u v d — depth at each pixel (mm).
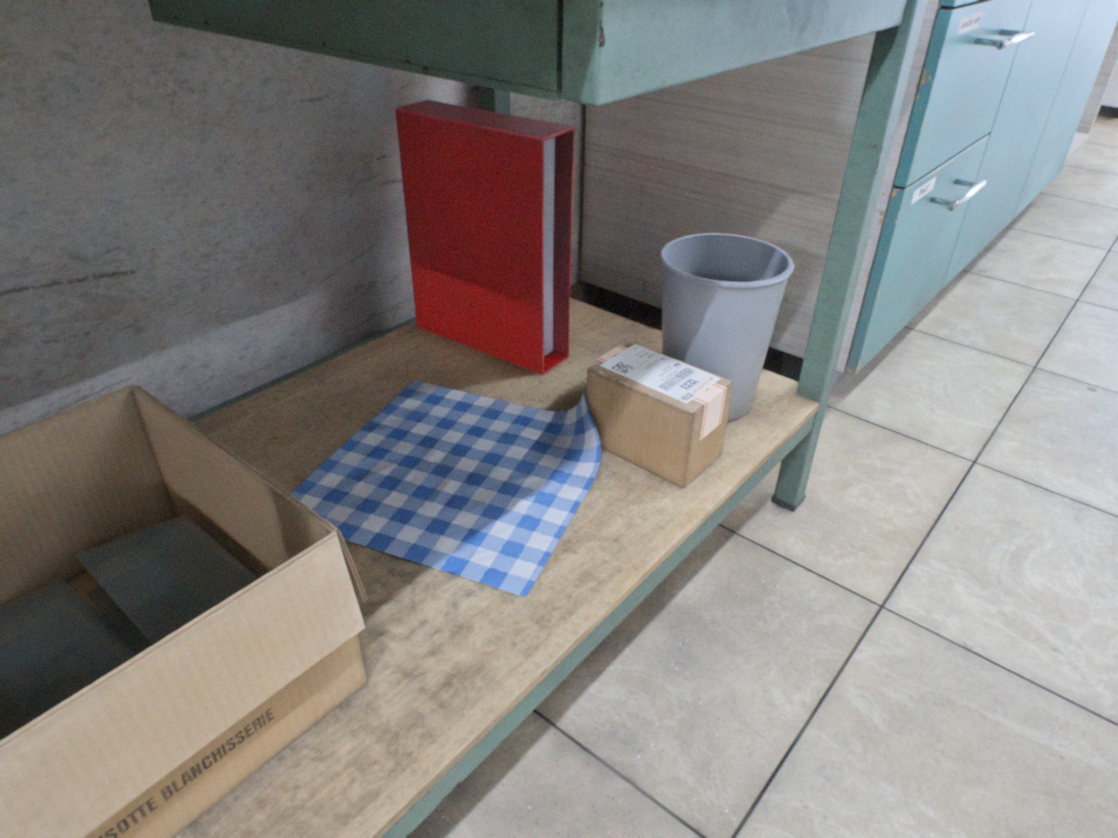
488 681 656
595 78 439
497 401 1013
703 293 873
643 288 1484
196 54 858
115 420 714
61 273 835
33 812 433
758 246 963
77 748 444
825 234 1206
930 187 1203
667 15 466
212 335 1002
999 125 1416
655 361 897
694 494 865
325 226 1073
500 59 482
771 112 1178
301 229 1045
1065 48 1630
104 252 861
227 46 881
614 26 432
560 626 706
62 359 869
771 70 1151
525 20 457
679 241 961
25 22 729
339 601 568
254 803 565
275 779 580
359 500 845
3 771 415
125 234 871
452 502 845
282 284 1055
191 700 494
